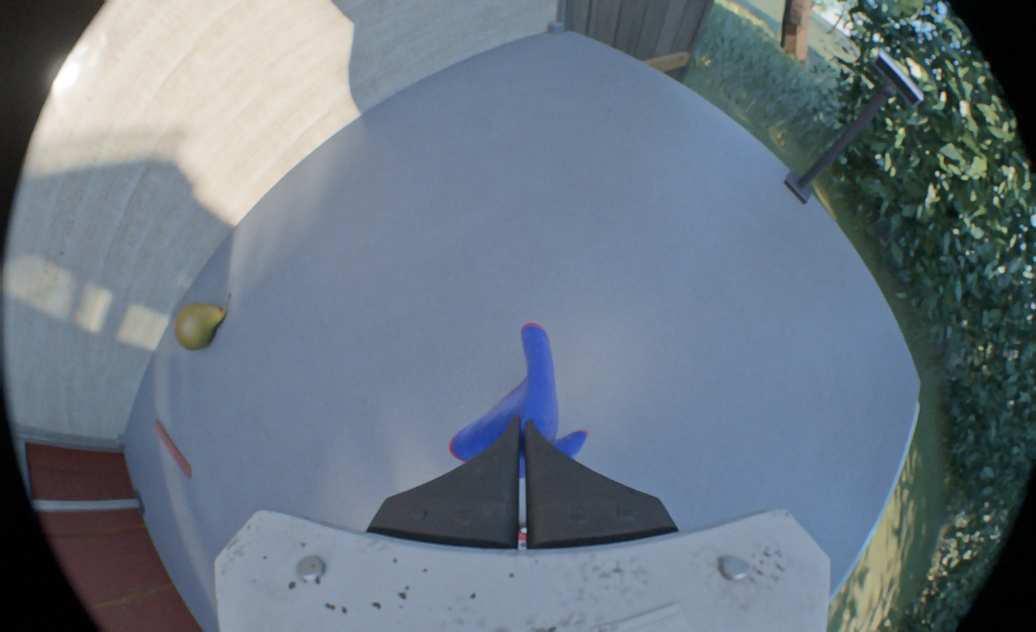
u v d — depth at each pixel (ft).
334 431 0.944
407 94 1.451
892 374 0.920
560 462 0.284
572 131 1.303
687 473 0.891
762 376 0.973
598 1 2.040
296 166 1.328
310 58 0.878
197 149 0.717
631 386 0.982
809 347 0.995
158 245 0.785
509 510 0.209
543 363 0.561
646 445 0.926
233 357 1.019
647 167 1.239
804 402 0.931
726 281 1.082
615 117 1.342
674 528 0.174
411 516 0.184
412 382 0.995
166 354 1.021
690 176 1.231
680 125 1.342
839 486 0.796
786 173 1.281
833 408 0.910
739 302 1.057
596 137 1.292
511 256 1.115
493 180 1.217
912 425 0.808
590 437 0.940
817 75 6.804
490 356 1.017
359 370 1.007
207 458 0.870
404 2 0.931
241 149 0.959
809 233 1.162
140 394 0.932
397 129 1.348
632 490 0.224
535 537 0.180
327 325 1.055
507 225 1.152
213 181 0.926
